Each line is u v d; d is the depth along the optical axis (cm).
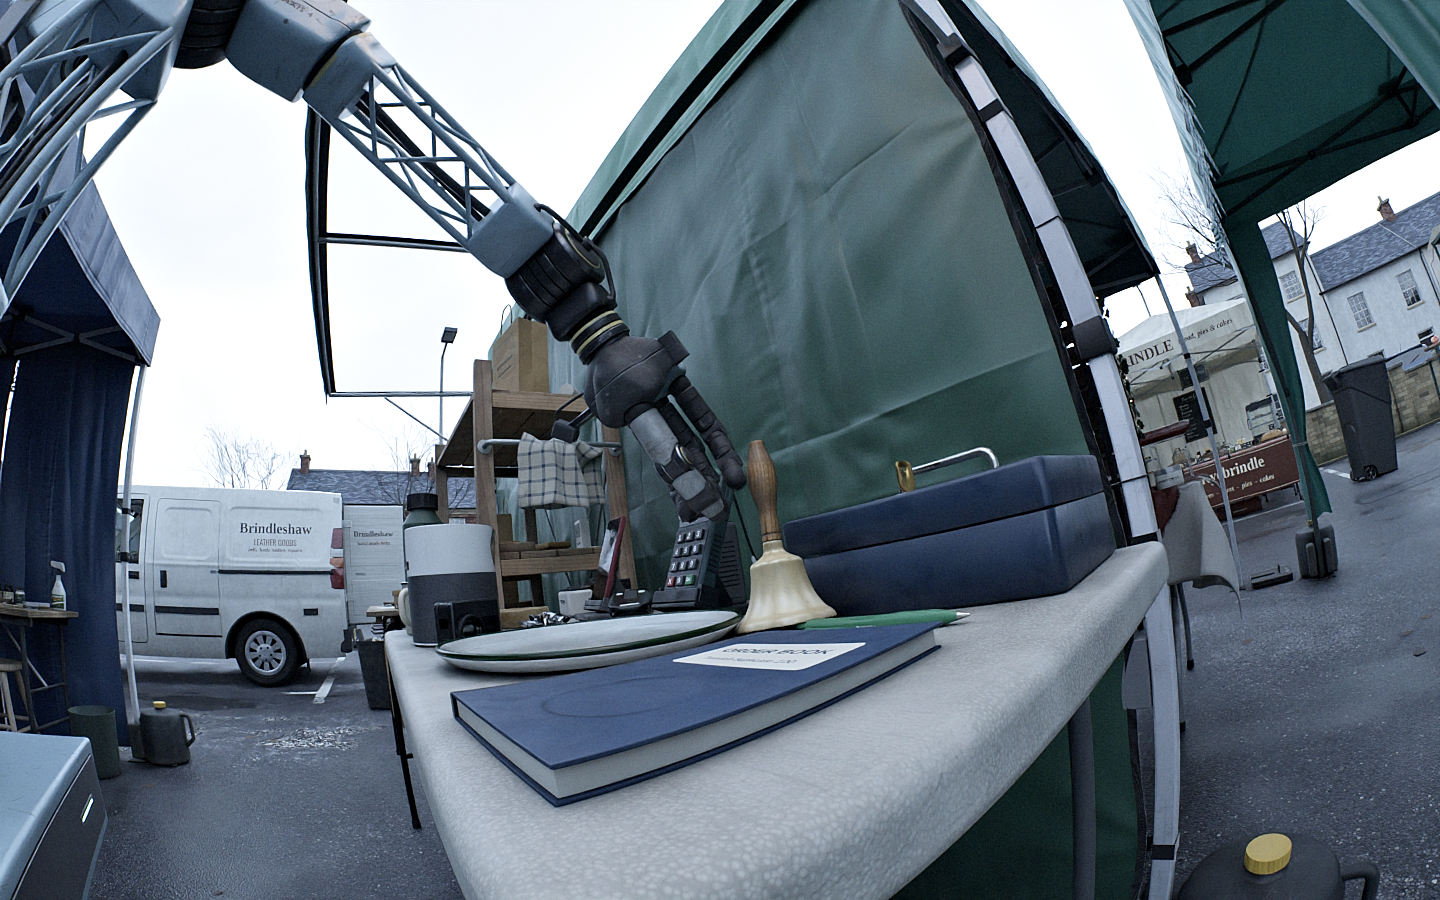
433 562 55.6
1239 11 113.7
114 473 154.3
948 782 12.2
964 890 60.3
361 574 441.2
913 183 79.4
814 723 16.7
